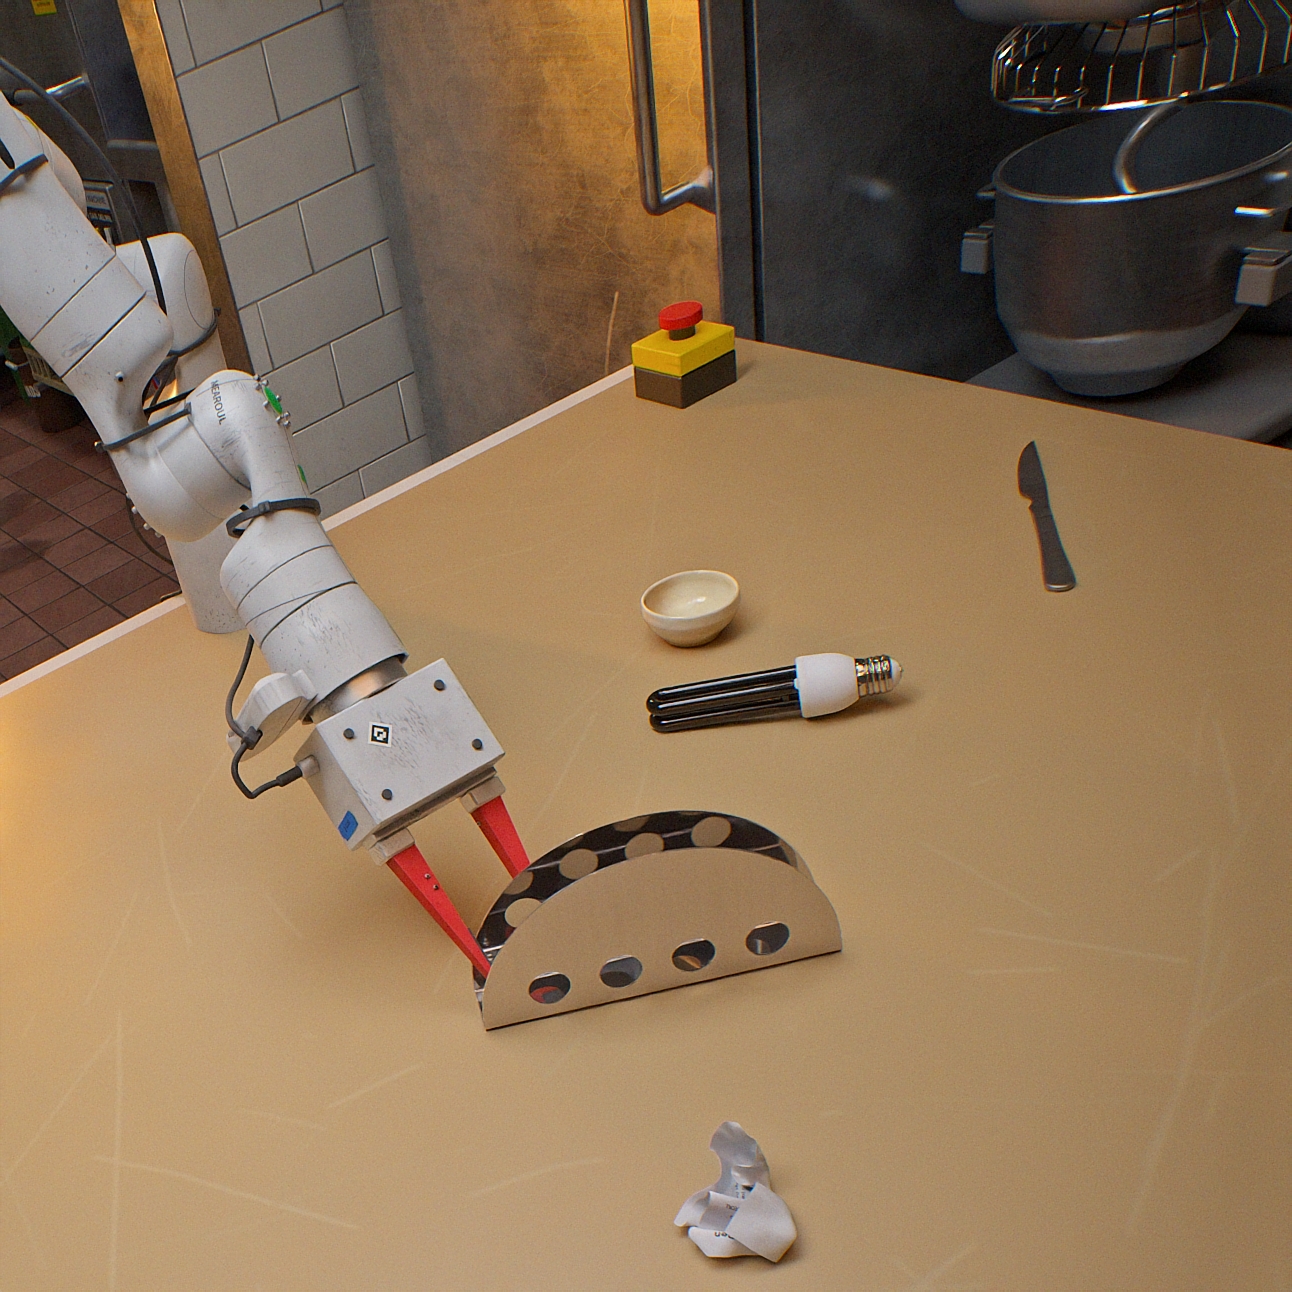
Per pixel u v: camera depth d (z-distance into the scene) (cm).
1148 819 77.0
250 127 188.6
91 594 328.3
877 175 153.2
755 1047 73.3
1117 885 74.2
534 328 182.7
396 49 178.3
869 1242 63.1
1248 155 142.5
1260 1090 62.9
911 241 159.8
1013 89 156.0
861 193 153.4
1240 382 148.5
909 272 161.9
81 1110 85.1
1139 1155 62.3
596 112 153.9
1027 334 148.1
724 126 141.6
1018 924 74.2
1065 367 148.0
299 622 79.2
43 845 108.8
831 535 108.5
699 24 136.2
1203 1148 61.6
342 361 211.2
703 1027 75.4
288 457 81.0
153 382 299.8
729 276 150.7
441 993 83.4
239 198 192.5
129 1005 91.2
